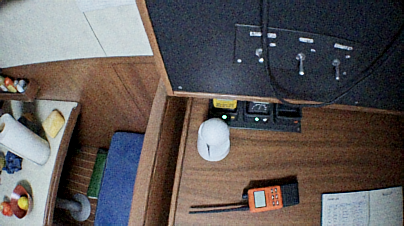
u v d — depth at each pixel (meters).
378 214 0.438
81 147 1.528
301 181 0.528
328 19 0.228
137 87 0.698
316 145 0.573
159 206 0.483
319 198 0.500
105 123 1.029
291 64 0.312
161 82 0.529
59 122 0.768
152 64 0.584
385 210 0.438
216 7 0.244
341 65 0.291
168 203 0.567
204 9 0.248
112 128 1.079
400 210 0.425
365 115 0.606
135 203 0.393
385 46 0.234
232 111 0.582
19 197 0.605
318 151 0.564
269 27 0.258
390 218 0.422
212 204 0.517
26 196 0.629
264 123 0.602
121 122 0.987
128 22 0.449
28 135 0.602
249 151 0.579
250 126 0.607
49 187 0.638
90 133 1.222
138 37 0.493
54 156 0.723
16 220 0.573
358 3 0.192
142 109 0.839
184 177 0.554
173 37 0.297
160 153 0.482
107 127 1.077
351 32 0.235
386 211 0.436
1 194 0.624
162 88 0.520
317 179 0.526
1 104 0.876
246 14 0.248
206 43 0.302
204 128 0.485
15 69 0.633
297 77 0.342
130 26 0.460
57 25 0.446
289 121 0.575
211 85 0.395
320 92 0.369
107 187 0.915
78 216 1.251
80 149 1.481
